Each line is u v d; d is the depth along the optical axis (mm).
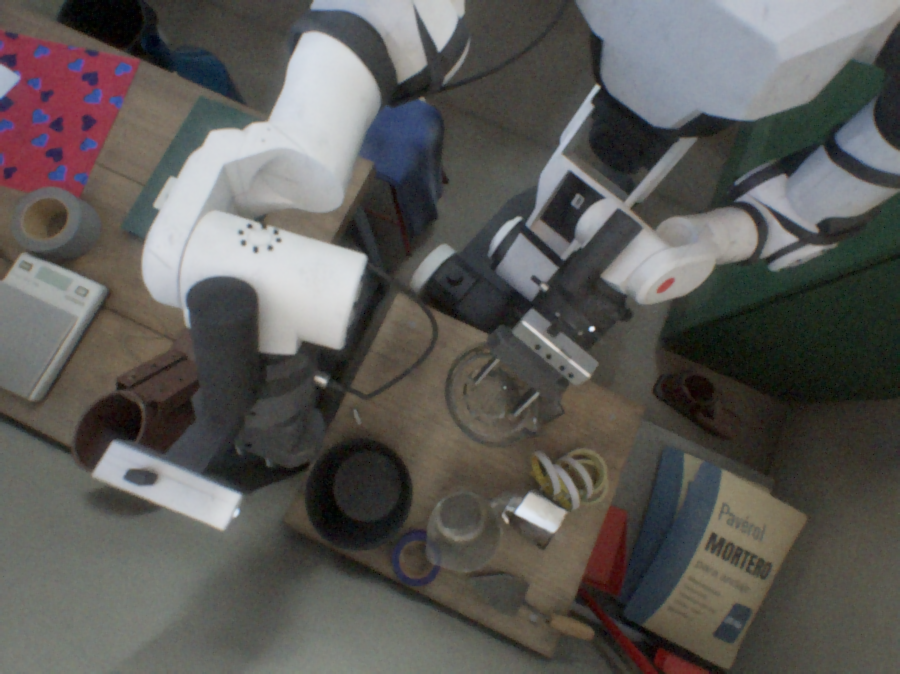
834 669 1038
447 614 863
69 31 903
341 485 871
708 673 1059
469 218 1652
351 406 905
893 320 883
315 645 573
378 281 1419
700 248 493
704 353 1432
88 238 804
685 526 1186
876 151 439
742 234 561
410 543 825
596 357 1565
